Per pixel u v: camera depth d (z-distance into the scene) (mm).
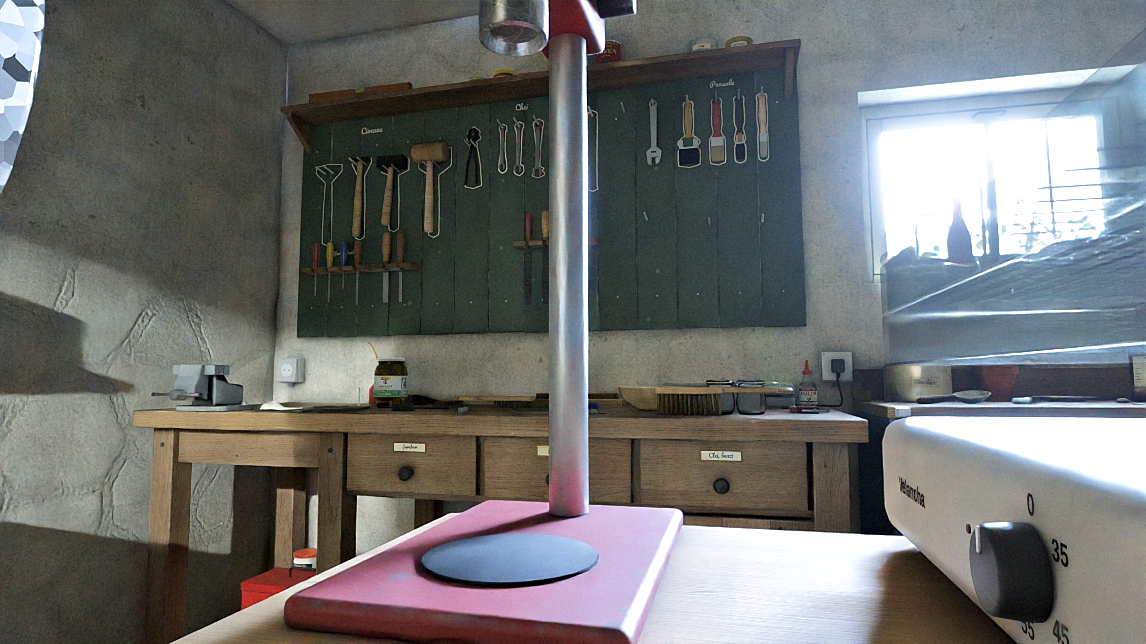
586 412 436
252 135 2340
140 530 1858
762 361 1973
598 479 1458
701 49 1957
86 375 1712
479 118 2248
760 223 1971
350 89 2283
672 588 319
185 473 1807
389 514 2252
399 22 2371
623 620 240
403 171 2308
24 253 1566
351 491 1638
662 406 1449
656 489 1423
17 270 1549
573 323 433
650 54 2147
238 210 2268
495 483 1521
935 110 2012
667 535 373
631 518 416
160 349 1941
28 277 1574
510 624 241
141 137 1892
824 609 288
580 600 262
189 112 2068
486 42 352
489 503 468
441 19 2353
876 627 266
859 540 410
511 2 331
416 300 2251
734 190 1999
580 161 446
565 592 272
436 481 1560
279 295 2450
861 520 1843
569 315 434
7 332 1524
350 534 1651
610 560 320
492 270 2186
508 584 280
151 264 1920
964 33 1901
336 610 260
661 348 2058
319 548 1623
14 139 121
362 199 2343
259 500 2331
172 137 2001
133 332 1856
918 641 252
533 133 2190
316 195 2396
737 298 1969
